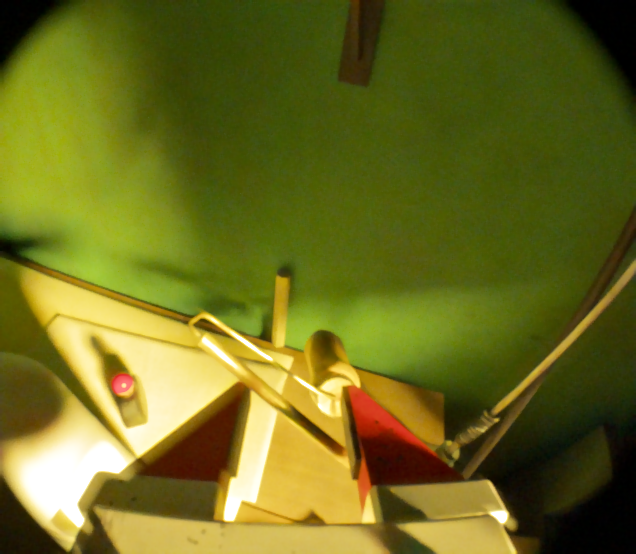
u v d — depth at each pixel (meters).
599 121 0.212
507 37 0.200
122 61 0.281
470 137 0.250
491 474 0.604
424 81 0.234
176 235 0.408
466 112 0.240
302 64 0.249
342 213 0.325
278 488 0.333
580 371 0.372
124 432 0.323
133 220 0.412
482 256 0.314
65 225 0.459
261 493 0.327
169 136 0.321
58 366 0.366
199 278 0.449
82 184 0.396
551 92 0.213
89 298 0.458
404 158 0.276
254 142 0.302
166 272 0.461
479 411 0.476
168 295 0.495
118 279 0.507
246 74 0.265
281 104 0.274
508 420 0.260
